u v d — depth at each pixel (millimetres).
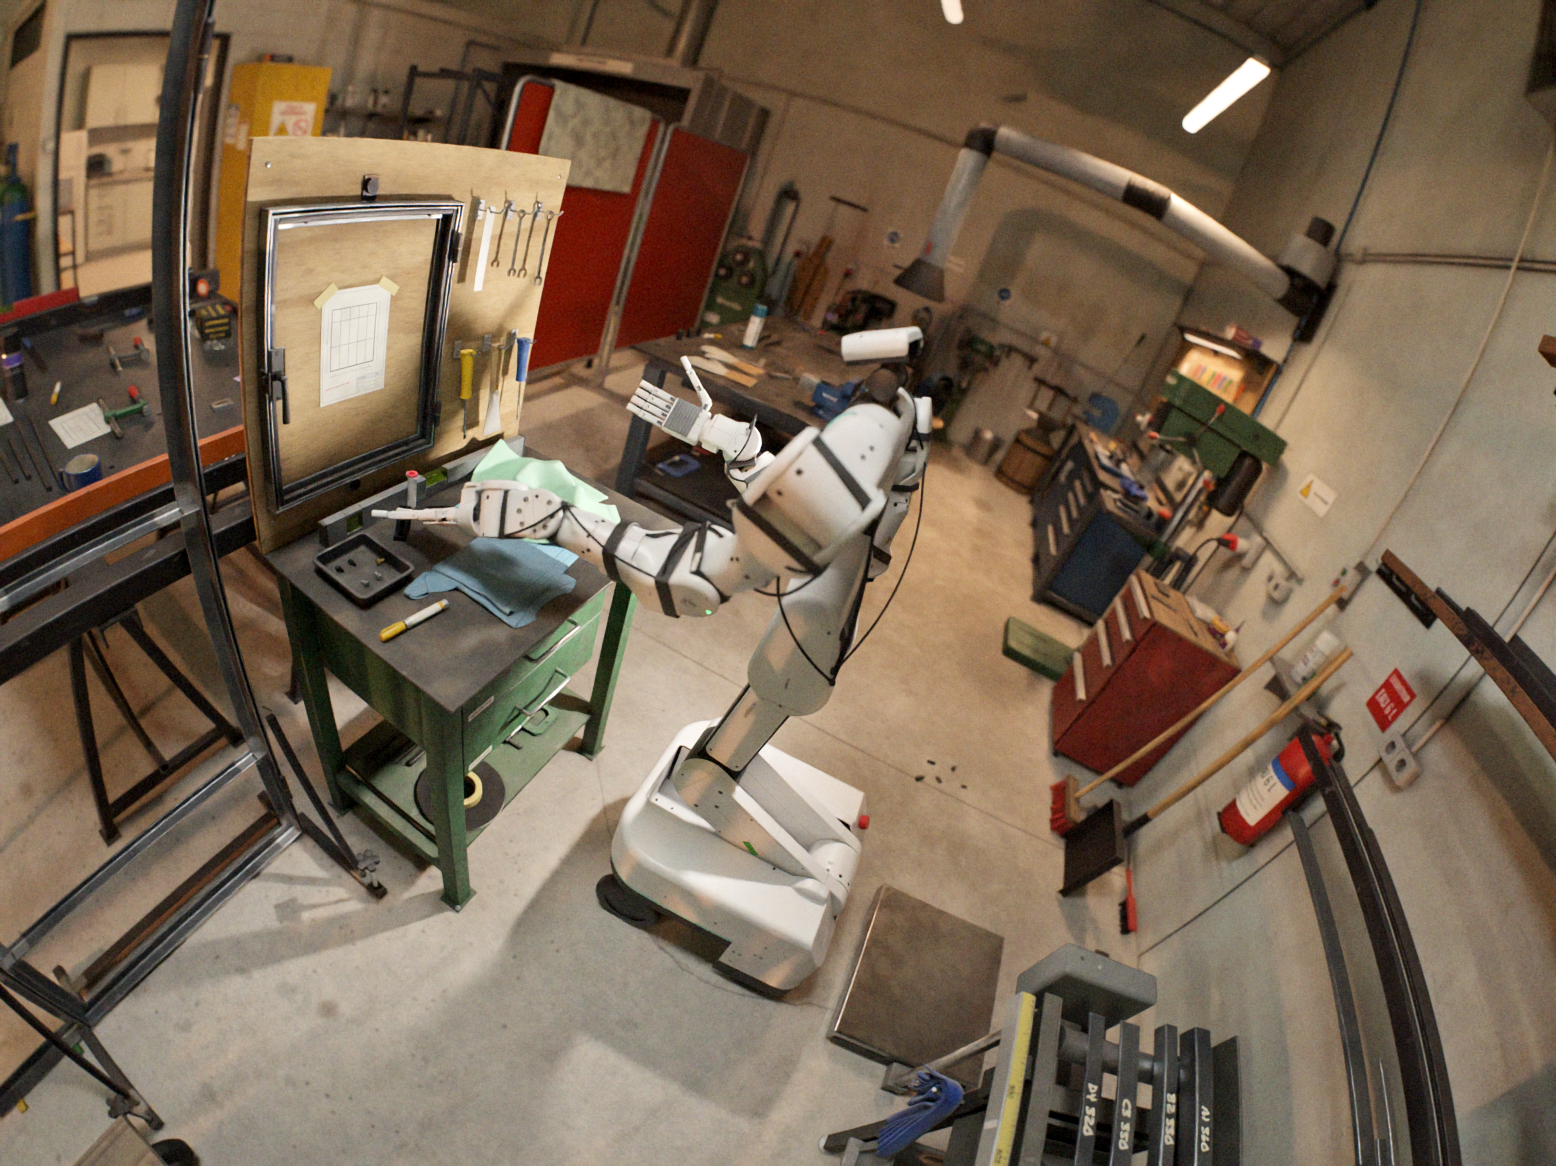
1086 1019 851
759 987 1386
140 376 1200
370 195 797
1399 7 1412
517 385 1454
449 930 1298
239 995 928
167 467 884
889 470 884
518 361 1352
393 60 3772
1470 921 628
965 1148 666
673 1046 1244
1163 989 1521
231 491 2225
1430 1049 459
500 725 1156
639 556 975
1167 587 2473
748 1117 1135
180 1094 674
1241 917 1390
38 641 559
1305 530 1966
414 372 1114
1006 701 2815
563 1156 945
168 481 898
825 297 5934
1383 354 1670
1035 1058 684
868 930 1590
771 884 1324
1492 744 779
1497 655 574
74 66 2550
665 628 2507
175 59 394
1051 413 5572
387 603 977
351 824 1411
